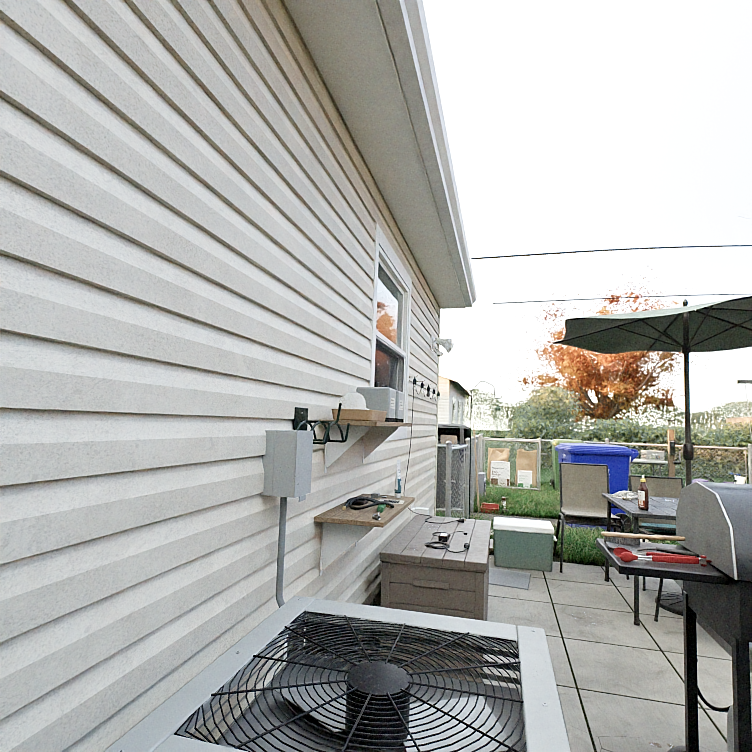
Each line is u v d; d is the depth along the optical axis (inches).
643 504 133.25
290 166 65.83
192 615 46.55
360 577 102.76
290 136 65.71
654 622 128.24
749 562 52.66
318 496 77.53
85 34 33.82
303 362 72.04
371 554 110.14
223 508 51.67
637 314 134.38
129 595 38.61
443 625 49.86
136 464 38.67
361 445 102.73
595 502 186.35
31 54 30.07
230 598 52.81
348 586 93.59
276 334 62.37
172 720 32.76
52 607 31.55
